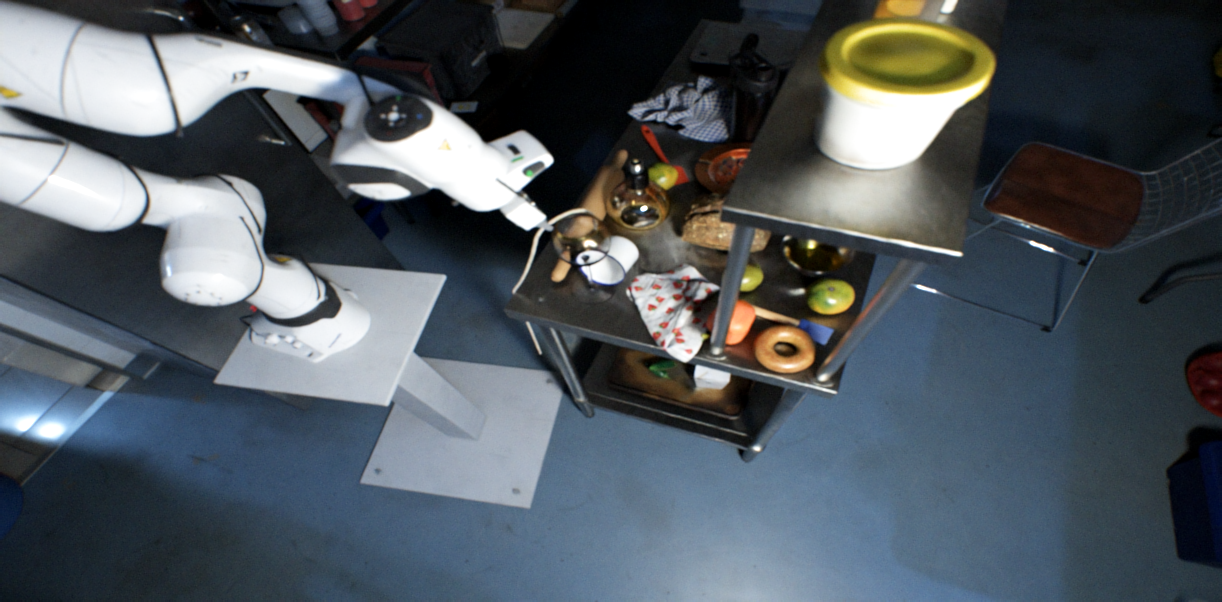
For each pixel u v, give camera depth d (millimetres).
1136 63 2687
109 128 541
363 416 1919
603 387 1693
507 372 1966
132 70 508
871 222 565
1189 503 1543
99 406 1998
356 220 1710
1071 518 1610
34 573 1697
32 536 1759
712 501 1699
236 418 1943
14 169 601
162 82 522
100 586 1666
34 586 1676
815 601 1536
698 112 1343
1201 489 1515
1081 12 2937
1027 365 1876
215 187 786
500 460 1796
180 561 1692
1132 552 1553
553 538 1668
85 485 1842
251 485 1809
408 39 2278
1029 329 1948
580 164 2527
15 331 1637
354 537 1702
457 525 1704
